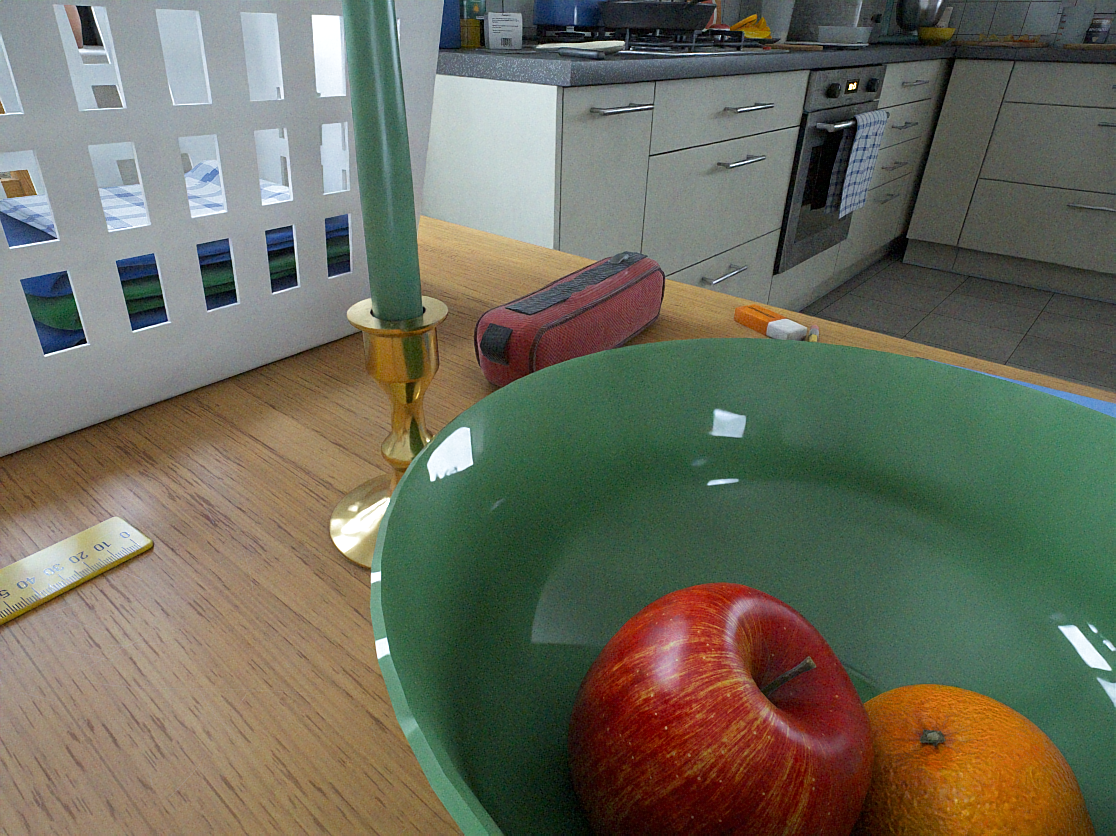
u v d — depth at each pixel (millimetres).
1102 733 219
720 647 173
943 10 3070
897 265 3359
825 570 289
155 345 428
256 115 416
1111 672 228
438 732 144
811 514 299
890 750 191
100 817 220
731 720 160
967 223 3117
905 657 264
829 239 2529
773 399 295
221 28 381
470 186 1459
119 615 292
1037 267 3069
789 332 554
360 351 528
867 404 287
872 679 265
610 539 286
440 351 532
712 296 656
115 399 423
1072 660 237
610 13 1562
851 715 178
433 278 681
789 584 289
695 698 165
